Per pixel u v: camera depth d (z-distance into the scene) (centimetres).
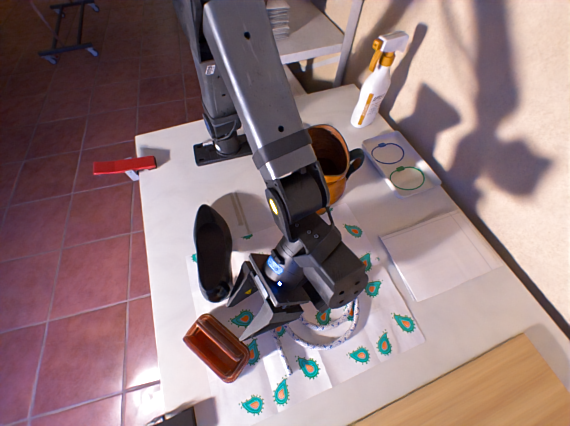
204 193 56.3
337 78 85.6
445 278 46.0
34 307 122.4
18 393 104.8
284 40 75.4
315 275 27.1
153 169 59.8
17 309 121.9
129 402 103.8
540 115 38.5
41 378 107.7
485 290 45.8
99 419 100.8
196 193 56.3
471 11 43.0
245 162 61.0
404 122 66.5
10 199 154.7
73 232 143.3
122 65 229.2
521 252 47.8
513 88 40.7
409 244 49.2
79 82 215.8
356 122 65.8
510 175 45.4
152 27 265.8
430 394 36.8
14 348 113.3
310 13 84.6
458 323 42.9
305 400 37.4
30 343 114.4
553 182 39.5
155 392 105.6
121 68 226.7
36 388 105.9
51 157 172.1
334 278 23.8
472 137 50.0
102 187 159.7
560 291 43.4
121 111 196.7
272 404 37.1
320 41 75.2
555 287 43.9
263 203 55.1
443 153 57.8
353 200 55.6
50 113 195.3
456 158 55.0
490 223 52.1
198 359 40.0
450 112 52.9
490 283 46.4
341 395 37.7
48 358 111.5
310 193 25.3
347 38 73.7
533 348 39.9
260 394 37.6
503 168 46.2
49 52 219.4
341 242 27.0
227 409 36.8
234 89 22.3
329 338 41.5
